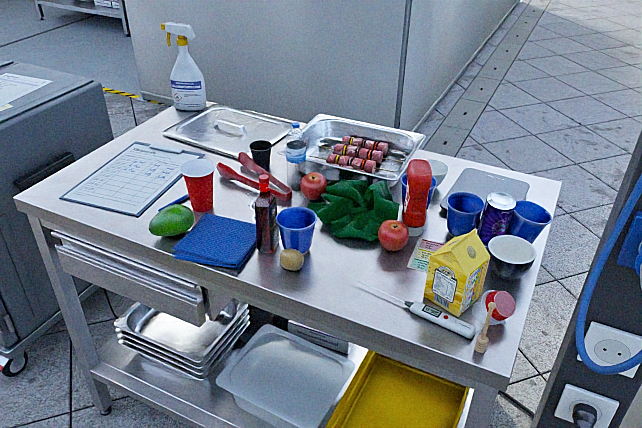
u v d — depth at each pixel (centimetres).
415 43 304.1
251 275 113.3
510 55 482.9
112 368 172.1
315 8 302.1
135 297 136.0
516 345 98.4
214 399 163.0
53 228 138.5
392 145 155.4
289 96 339.6
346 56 309.1
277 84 338.8
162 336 172.6
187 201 135.5
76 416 185.5
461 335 100.2
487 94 411.8
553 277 245.6
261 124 170.2
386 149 152.8
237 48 338.3
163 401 162.3
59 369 201.5
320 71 321.0
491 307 91.2
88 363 170.1
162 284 131.4
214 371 171.4
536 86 425.3
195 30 345.7
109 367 172.4
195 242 120.3
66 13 581.6
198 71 172.8
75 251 138.9
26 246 182.8
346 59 310.0
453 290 101.8
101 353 177.0
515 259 115.3
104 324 219.7
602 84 429.3
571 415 97.5
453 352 97.0
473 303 107.0
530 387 196.2
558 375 95.5
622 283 81.3
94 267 137.5
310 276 113.2
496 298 100.1
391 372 170.7
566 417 98.2
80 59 467.5
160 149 155.6
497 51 491.4
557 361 100.7
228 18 330.0
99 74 439.6
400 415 158.2
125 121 370.8
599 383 92.3
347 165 146.6
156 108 388.8
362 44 301.2
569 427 100.3
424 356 99.3
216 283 116.5
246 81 348.3
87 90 188.7
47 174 179.4
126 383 167.5
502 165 325.3
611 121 375.0
